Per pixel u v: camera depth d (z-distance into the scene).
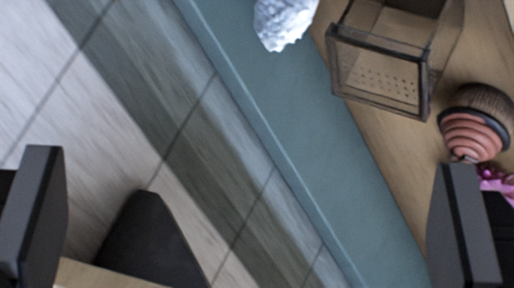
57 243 0.206
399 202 1.138
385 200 1.115
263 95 0.897
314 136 0.976
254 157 0.945
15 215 0.186
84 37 0.745
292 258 1.024
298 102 0.945
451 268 0.188
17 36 0.693
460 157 0.888
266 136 0.926
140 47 0.796
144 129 0.814
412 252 1.190
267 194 0.971
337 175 1.022
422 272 1.221
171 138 0.843
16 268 0.178
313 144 0.977
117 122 0.787
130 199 0.812
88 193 0.772
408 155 1.047
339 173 1.025
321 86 0.974
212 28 0.825
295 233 1.022
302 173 0.968
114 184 0.794
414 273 1.203
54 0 0.716
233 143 0.915
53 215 0.201
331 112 0.995
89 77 0.755
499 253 0.189
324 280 1.083
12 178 0.202
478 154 0.880
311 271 1.058
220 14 0.831
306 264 1.048
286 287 1.023
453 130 0.880
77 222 0.767
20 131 0.707
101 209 0.786
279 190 0.987
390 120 1.008
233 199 0.927
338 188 1.027
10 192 0.192
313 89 0.963
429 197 1.099
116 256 0.775
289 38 0.617
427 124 0.985
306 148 0.967
